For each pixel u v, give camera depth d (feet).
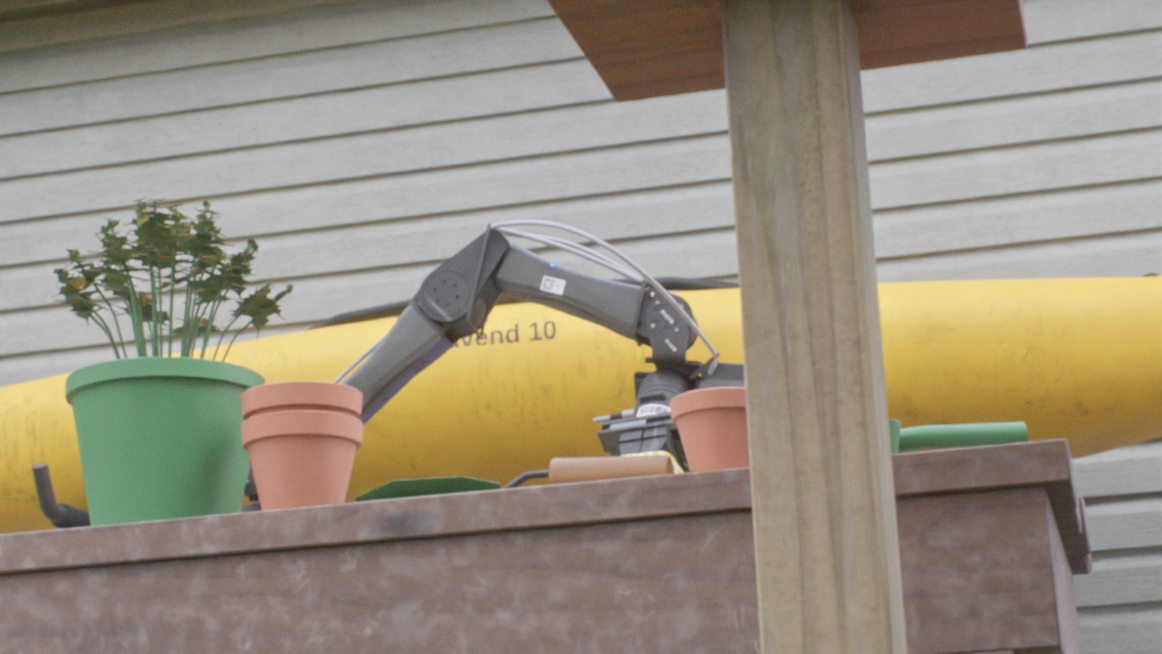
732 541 6.570
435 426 12.320
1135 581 13.515
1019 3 5.612
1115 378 11.894
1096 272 14.056
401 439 12.401
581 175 15.106
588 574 6.654
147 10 16.300
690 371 8.239
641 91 6.084
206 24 16.191
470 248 8.328
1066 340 11.867
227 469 7.383
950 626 6.349
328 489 7.102
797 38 5.422
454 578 6.756
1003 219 14.294
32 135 16.320
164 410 7.281
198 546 6.961
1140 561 13.554
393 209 15.392
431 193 15.352
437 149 15.425
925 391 11.886
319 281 15.430
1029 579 6.327
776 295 5.269
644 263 14.830
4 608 7.106
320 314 15.327
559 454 12.301
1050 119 14.385
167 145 15.969
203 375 7.317
